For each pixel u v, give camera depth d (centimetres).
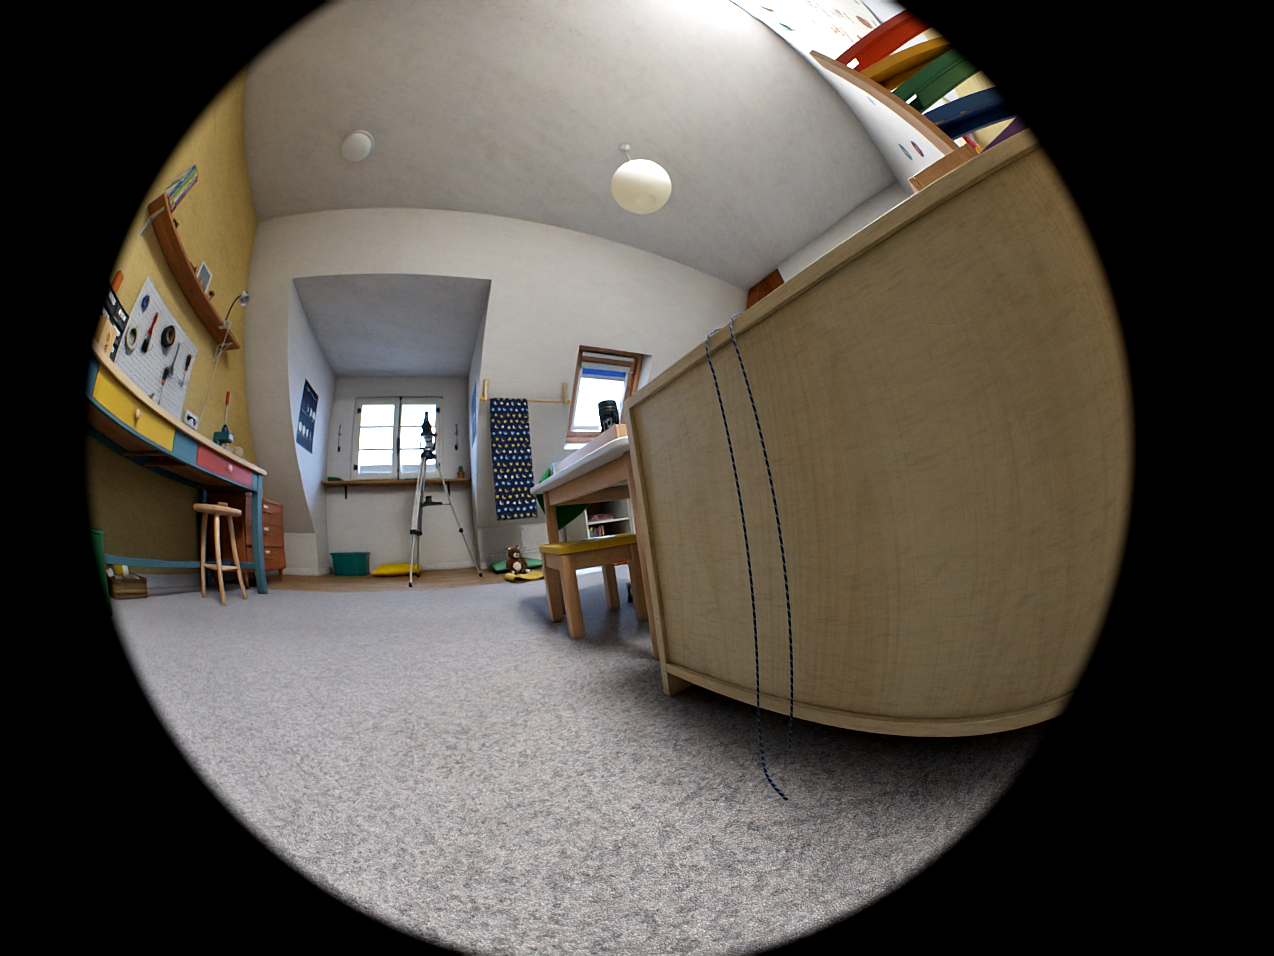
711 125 141.9
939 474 16.4
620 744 32.1
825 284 24.6
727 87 109.0
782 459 30.7
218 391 110.3
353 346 253.1
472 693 48.3
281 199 101.7
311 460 226.4
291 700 26.6
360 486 284.4
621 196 145.8
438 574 260.5
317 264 152.7
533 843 13.6
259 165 61.3
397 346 277.0
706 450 40.6
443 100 98.5
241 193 64.4
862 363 22.4
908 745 12.9
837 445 25.2
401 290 207.9
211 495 98.6
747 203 213.4
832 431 25.6
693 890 6.5
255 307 133.4
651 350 315.4
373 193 145.2
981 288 11.0
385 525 288.2
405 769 21.8
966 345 13.5
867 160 138.4
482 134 132.9
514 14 51.3
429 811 15.3
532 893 6.6
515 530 319.7
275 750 11.9
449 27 47.4
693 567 42.4
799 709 24.0
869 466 22.3
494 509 303.5
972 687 8.8
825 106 103.2
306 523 213.6
